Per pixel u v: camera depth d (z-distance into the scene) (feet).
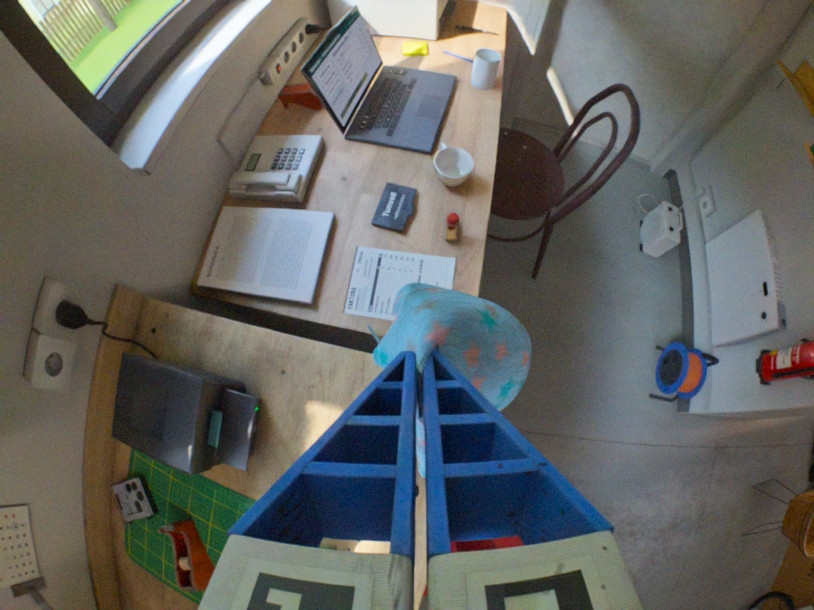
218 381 1.373
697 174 4.262
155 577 1.368
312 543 0.170
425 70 2.747
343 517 0.174
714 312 3.524
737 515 3.584
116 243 1.528
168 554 1.416
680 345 3.852
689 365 3.661
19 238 0.824
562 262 4.889
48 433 1.069
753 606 2.497
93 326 1.442
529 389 4.470
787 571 2.412
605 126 5.009
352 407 0.224
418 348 0.300
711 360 3.396
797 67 1.197
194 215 2.224
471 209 2.416
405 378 0.264
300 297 2.229
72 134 0.967
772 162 2.350
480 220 2.393
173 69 1.736
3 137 0.541
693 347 4.169
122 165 1.402
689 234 4.568
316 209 2.458
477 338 0.355
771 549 3.083
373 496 0.165
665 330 4.571
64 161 0.981
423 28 2.789
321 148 2.575
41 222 0.946
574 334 4.624
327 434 0.194
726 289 3.301
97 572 1.155
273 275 2.273
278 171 2.442
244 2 1.951
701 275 4.179
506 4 3.156
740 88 2.523
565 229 5.020
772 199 2.473
